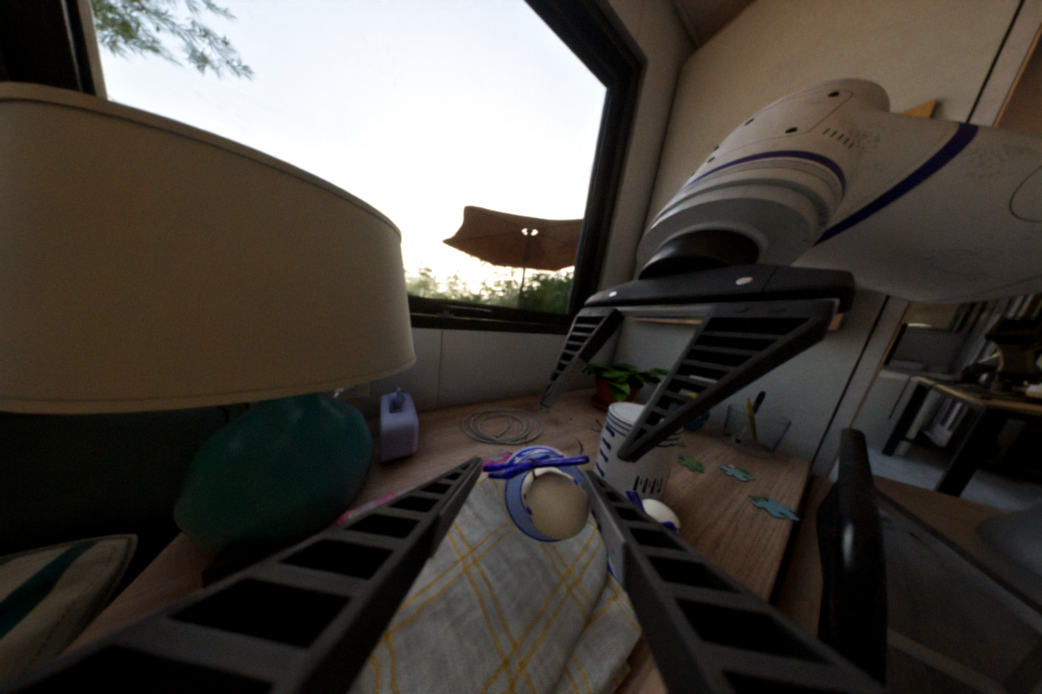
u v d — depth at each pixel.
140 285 0.090
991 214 0.112
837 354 0.369
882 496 0.403
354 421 0.209
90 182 0.084
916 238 0.127
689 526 0.222
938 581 0.707
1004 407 0.744
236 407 0.273
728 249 0.116
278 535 0.162
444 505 0.065
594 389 0.678
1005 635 0.582
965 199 0.113
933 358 2.265
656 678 0.123
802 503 0.307
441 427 0.374
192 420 0.231
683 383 0.094
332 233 0.130
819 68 0.394
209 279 0.099
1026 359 0.830
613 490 0.085
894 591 0.667
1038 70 0.601
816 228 0.114
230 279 0.103
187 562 0.157
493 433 0.369
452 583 0.135
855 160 0.117
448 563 0.146
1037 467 1.353
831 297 0.081
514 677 0.109
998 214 0.111
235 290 0.104
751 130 0.142
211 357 0.102
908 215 0.123
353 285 0.142
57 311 0.085
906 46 0.325
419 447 0.313
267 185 0.108
